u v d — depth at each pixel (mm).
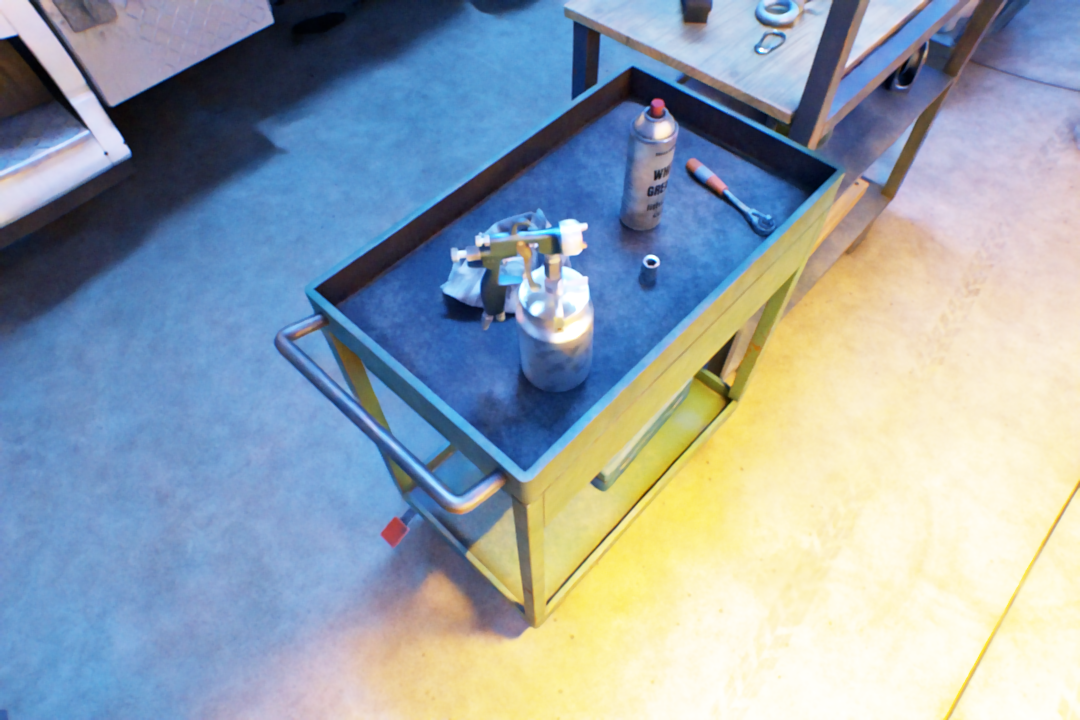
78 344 1967
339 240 2165
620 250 1023
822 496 1650
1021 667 1423
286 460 1742
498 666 1458
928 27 1238
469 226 1059
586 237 1040
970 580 1525
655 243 1029
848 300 1978
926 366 1846
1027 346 1874
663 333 936
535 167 1130
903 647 1451
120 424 1814
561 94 2550
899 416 1764
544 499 844
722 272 993
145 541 1631
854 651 1452
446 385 899
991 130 2389
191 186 2328
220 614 1532
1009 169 2275
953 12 1299
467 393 891
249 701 1430
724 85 1123
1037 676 1414
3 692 1455
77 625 1523
